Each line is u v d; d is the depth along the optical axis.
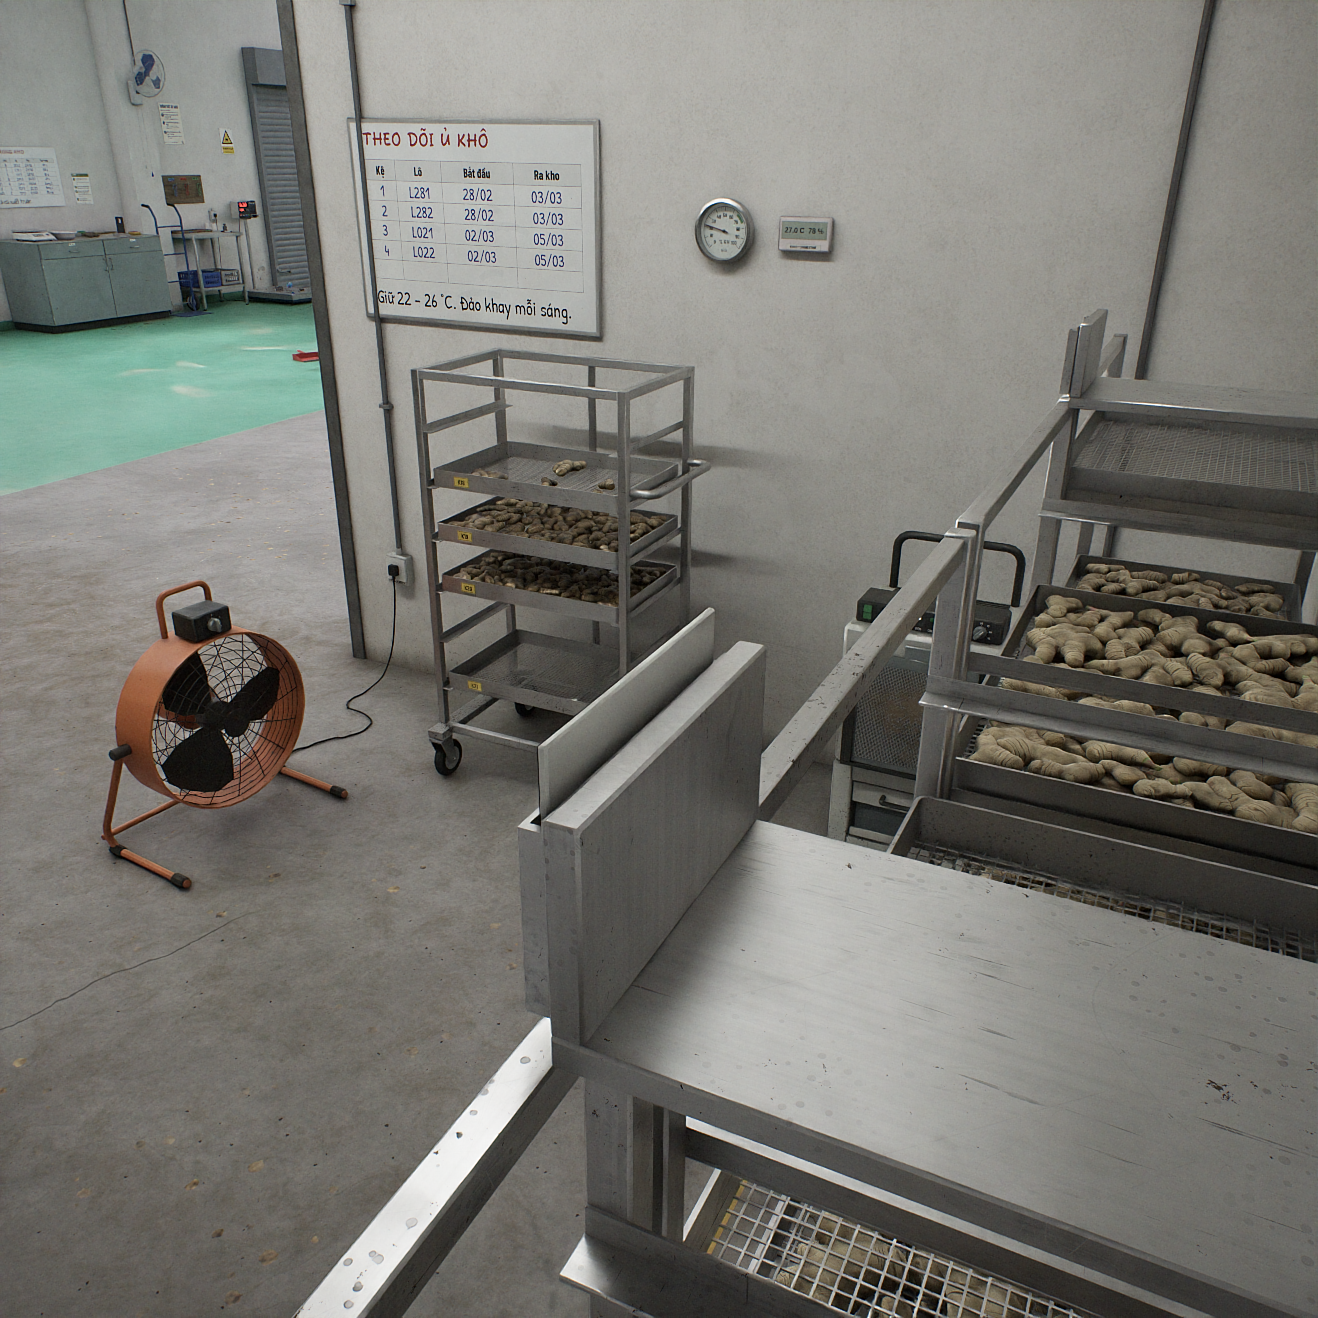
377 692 4.227
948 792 1.215
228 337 11.706
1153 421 2.196
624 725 0.457
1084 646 1.512
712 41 3.086
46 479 6.792
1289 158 2.642
